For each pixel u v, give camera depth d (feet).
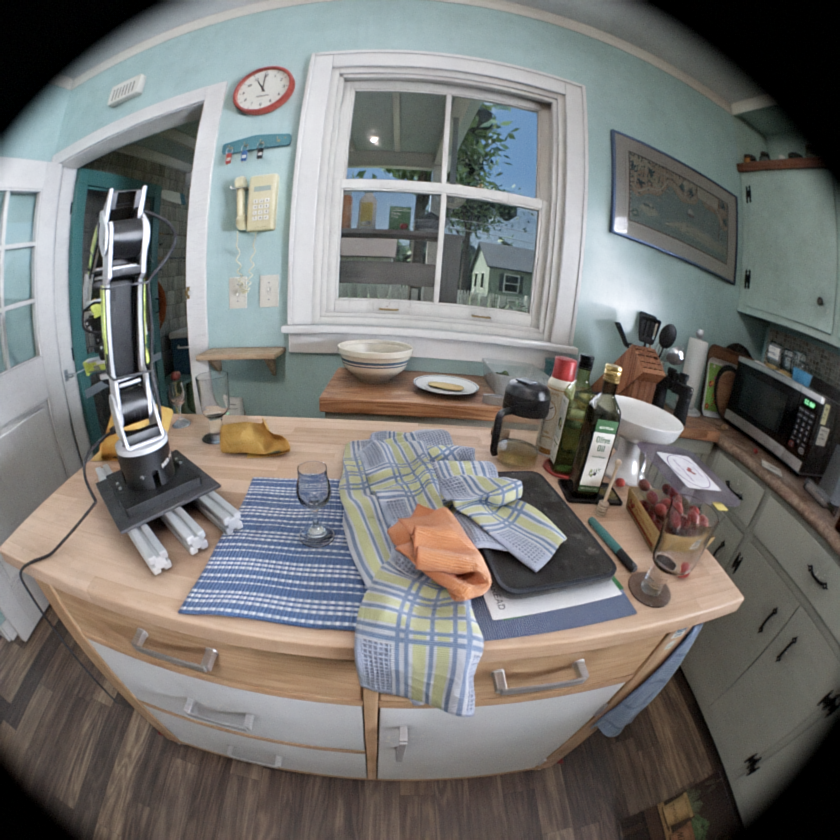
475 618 1.326
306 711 1.659
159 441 1.611
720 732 2.201
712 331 3.901
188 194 8.300
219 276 3.693
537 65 2.432
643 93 2.379
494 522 1.751
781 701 1.534
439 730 1.776
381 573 1.410
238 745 2.115
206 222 3.339
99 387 5.206
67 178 2.836
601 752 2.747
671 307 3.811
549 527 1.686
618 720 1.785
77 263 3.867
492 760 2.177
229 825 1.855
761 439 3.151
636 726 2.951
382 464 2.132
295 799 2.327
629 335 4.020
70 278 3.835
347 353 3.411
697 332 3.526
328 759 2.110
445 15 2.082
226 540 1.604
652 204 3.166
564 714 1.790
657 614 1.286
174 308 9.350
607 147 2.924
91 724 2.270
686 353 3.744
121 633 1.436
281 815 2.121
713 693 2.636
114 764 1.963
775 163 1.798
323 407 3.256
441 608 1.292
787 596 2.012
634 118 2.633
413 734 1.801
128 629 1.405
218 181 3.153
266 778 2.485
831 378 2.443
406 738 1.658
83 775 1.610
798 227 1.948
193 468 1.931
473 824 2.170
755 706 1.872
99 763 1.870
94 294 1.568
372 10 2.033
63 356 4.180
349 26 2.179
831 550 1.554
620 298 3.817
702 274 3.549
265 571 1.472
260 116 2.798
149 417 1.648
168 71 2.154
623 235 3.390
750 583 2.633
